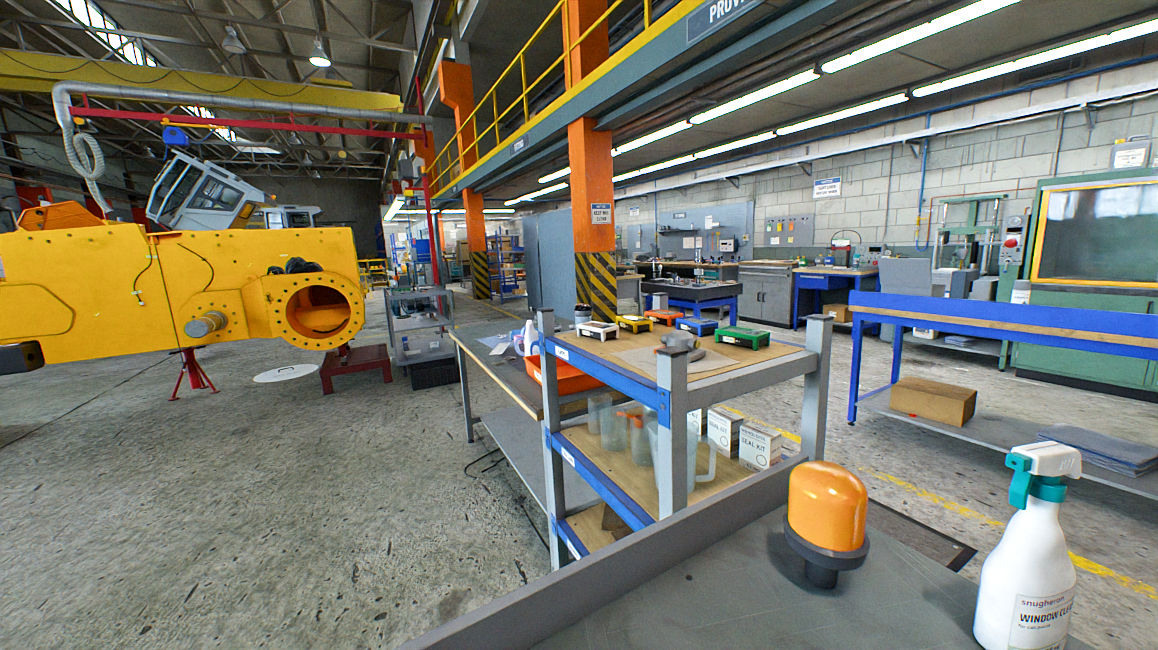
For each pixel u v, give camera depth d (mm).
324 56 12821
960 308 2195
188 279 3211
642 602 576
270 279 3174
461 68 9363
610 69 3940
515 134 6377
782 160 5945
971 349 3872
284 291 3229
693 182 7140
